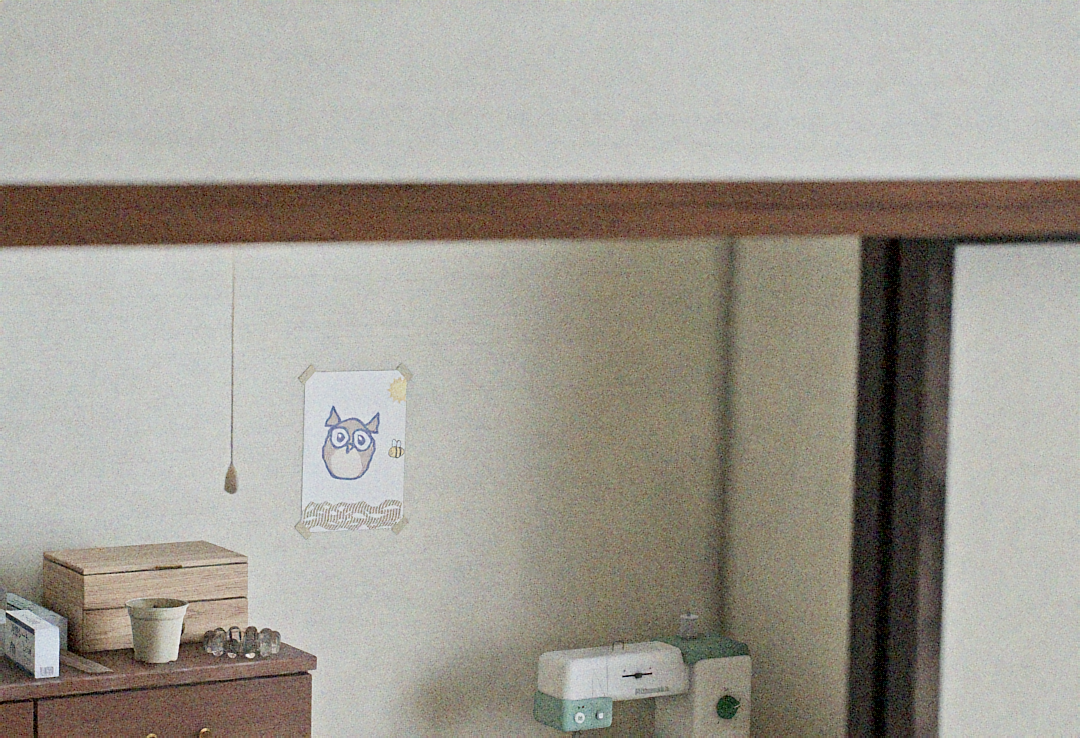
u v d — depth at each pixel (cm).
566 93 119.8
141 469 466.4
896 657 137.2
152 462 467.3
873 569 138.6
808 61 125.8
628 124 121.5
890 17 127.7
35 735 414.2
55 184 109.0
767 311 510.4
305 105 113.9
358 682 490.0
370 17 115.0
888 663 137.8
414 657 495.0
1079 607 141.0
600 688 478.8
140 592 436.9
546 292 501.2
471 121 117.7
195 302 468.4
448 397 493.5
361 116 115.2
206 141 111.9
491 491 499.5
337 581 486.1
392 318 486.7
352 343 483.3
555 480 505.7
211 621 442.7
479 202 118.2
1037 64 132.1
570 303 503.9
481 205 118.3
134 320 463.4
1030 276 137.5
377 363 486.0
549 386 503.3
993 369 136.9
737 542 521.0
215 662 428.2
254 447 476.1
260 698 430.7
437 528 494.8
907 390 135.8
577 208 120.7
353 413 484.5
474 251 493.3
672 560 519.7
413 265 487.7
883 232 128.7
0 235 108.1
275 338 476.1
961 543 136.9
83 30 109.0
